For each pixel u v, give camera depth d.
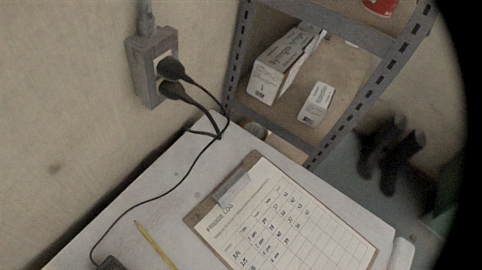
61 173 0.368
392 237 0.431
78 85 0.306
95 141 0.394
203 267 0.397
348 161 1.533
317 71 0.835
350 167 1.507
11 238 0.345
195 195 0.472
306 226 0.438
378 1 0.397
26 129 0.276
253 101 0.730
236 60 0.631
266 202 0.464
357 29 0.399
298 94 0.759
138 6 0.293
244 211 0.451
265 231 0.431
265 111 0.708
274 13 0.735
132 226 0.431
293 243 0.419
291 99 0.743
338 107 0.735
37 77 0.254
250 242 0.419
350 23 0.401
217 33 0.522
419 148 1.211
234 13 0.533
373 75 0.425
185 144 0.541
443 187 1.193
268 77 0.659
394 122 1.282
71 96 0.307
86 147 0.384
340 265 0.397
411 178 1.471
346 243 0.420
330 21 0.422
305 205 0.463
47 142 0.314
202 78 0.584
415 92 1.229
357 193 1.399
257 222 0.440
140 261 0.397
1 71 0.217
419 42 0.337
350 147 1.601
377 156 1.566
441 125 1.209
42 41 0.236
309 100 0.630
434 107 1.190
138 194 0.468
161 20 0.363
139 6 0.290
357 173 1.482
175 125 0.606
